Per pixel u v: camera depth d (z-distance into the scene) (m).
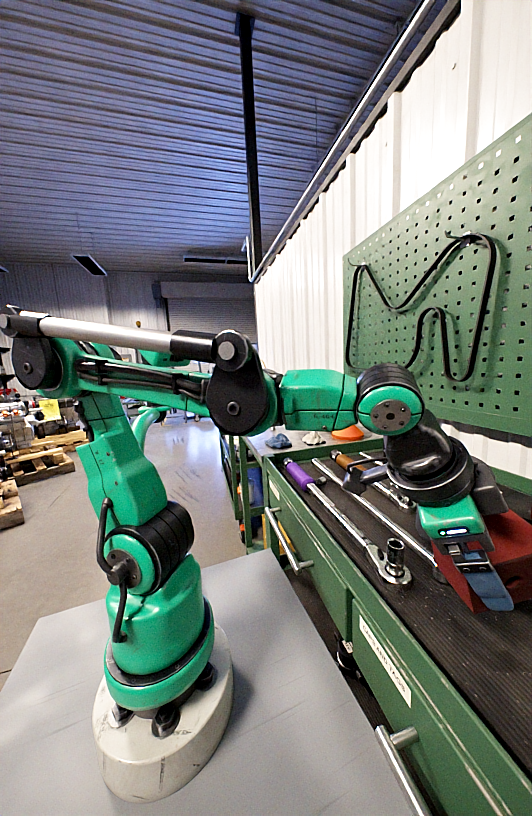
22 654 0.371
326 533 0.426
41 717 0.302
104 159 4.191
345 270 1.204
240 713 0.296
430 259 0.782
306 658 0.348
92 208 5.428
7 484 2.657
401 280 0.895
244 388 0.176
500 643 0.284
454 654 0.275
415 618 0.315
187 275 9.366
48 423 4.120
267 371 0.210
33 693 0.325
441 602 0.334
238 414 0.180
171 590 0.258
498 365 0.632
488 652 0.276
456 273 0.710
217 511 2.211
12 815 0.235
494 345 0.636
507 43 0.589
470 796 0.207
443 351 0.729
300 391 0.184
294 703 0.302
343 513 0.540
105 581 1.530
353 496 0.573
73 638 0.390
